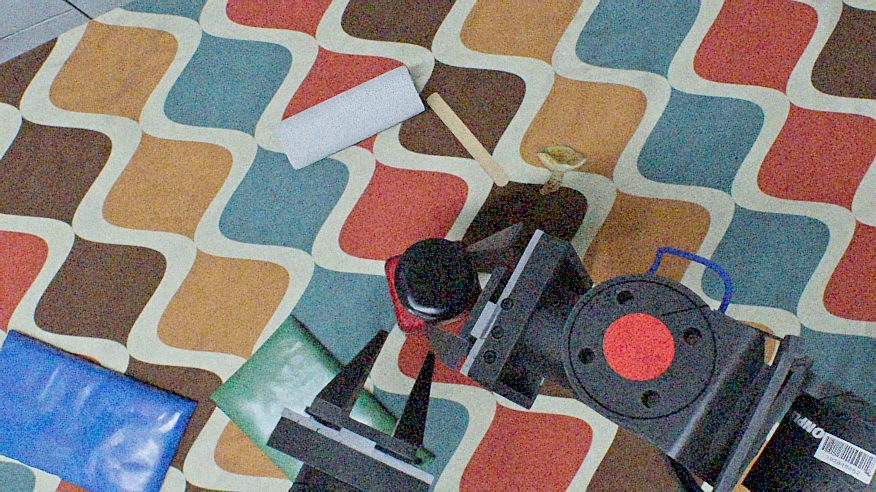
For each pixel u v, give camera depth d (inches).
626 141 24.77
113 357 24.11
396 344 24.13
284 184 24.65
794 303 24.24
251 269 24.38
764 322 24.18
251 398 23.28
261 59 25.07
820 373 24.02
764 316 24.20
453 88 24.96
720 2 25.23
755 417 7.10
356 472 11.51
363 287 24.31
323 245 24.45
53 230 24.51
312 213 24.55
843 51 25.06
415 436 12.13
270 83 24.98
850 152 24.72
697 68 25.01
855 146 24.74
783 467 8.32
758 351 7.20
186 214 24.56
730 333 7.03
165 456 23.33
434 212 24.55
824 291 24.27
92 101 24.94
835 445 7.92
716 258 24.38
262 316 24.23
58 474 23.20
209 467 23.76
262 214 24.55
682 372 7.13
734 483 7.79
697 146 24.75
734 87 24.94
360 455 11.67
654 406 7.47
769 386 7.00
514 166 24.69
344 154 24.74
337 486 11.48
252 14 25.22
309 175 24.68
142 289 24.32
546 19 25.18
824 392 8.51
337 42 25.12
